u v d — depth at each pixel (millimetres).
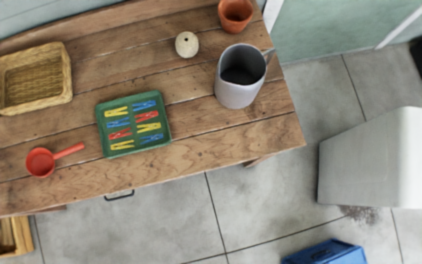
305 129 1840
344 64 1940
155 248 1677
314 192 1761
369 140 1175
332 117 1860
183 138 953
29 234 1636
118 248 1671
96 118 913
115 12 933
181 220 1715
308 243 1698
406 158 933
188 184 1758
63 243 1665
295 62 1918
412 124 949
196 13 1033
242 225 1715
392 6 1371
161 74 982
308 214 1733
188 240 1692
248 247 1692
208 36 1014
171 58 994
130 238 1685
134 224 1703
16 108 855
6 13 790
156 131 938
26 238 1589
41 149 871
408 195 903
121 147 915
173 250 1678
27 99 950
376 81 1922
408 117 957
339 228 1718
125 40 1006
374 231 1714
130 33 1012
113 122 930
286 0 1159
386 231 1714
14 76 966
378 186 1072
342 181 1395
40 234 1670
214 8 1039
